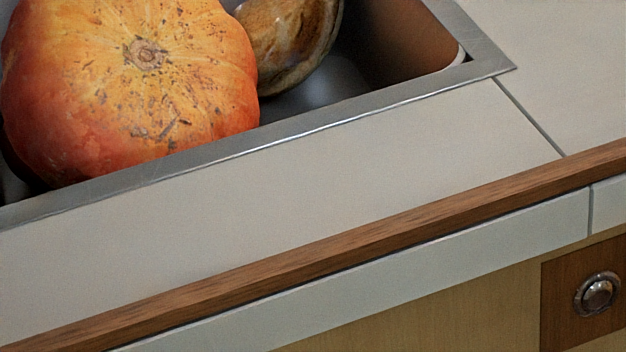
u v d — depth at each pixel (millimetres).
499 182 465
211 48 676
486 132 520
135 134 630
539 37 583
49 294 467
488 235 470
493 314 532
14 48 652
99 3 656
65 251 489
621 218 494
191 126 646
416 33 655
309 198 497
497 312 532
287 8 746
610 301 553
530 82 549
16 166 720
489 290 521
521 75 556
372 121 540
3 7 734
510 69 559
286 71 772
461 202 458
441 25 607
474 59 571
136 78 646
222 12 703
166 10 674
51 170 634
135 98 638
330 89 802
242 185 512
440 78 560
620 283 549
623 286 554
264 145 533
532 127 518
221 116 661
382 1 708
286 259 443
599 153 472
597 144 500
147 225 497
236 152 531
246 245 476
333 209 488
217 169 525
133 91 639
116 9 660
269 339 459
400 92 555
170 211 503
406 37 678
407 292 472
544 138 510
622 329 574
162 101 642
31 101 625
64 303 461
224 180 517
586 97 532
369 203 488
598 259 535
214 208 500
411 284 471
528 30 590
